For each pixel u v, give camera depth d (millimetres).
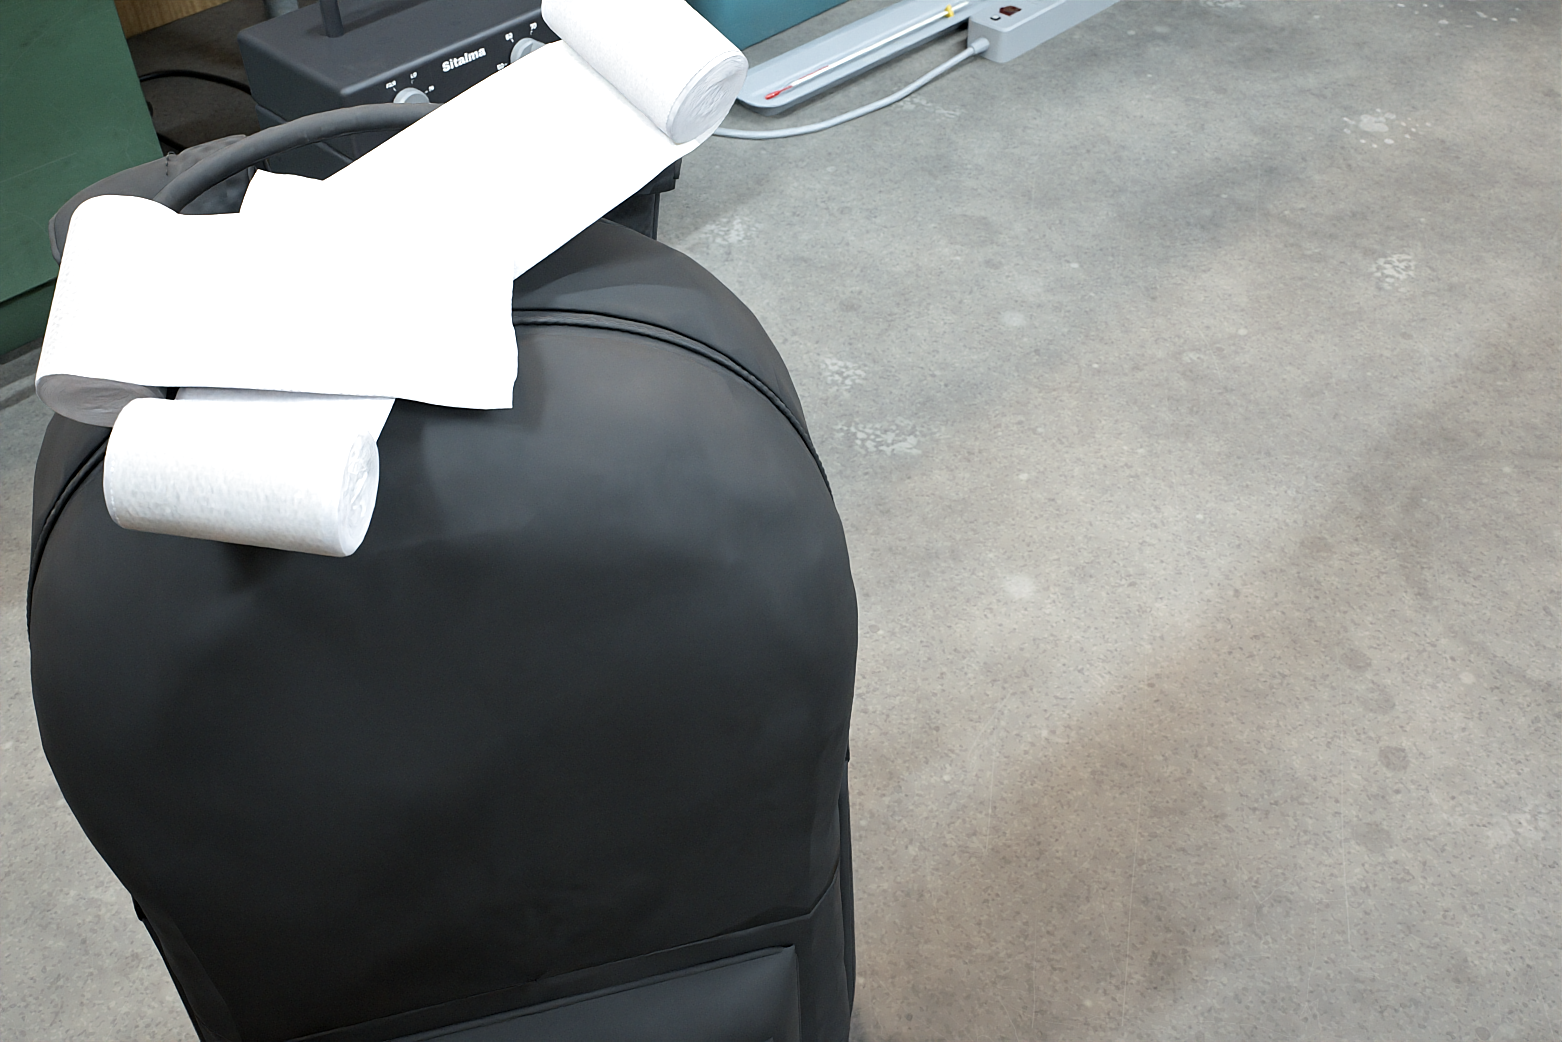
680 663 473
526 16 1042
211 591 415
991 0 1569
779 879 555
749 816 528
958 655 925
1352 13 1580
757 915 565
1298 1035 737
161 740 438
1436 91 1450
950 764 864
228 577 414
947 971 767
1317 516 1011
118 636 420
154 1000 762
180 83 1509
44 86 1048
